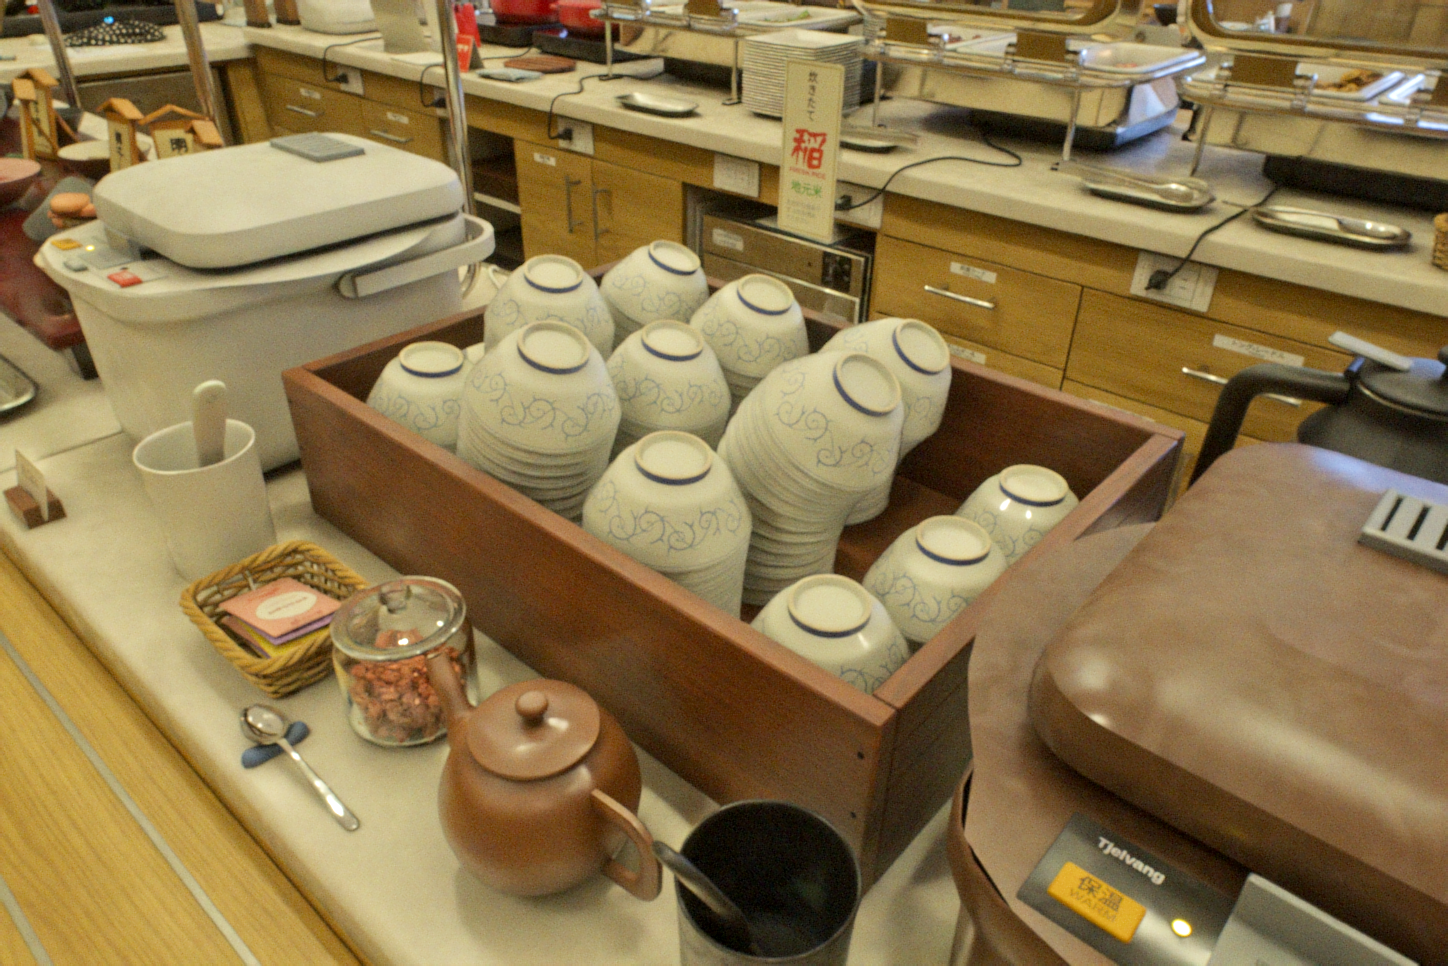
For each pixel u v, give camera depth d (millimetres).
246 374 880
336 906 580
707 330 882
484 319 950
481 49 2855
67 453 987
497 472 709
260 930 605
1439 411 609
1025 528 750
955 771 621
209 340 845
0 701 766
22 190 1398
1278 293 1464
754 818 496
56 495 922
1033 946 347
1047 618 492
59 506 884
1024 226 1685
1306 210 1518
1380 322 1392
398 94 2766
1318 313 1439
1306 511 471
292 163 924
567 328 709
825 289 2005
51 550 849
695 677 588
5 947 595
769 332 866
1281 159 1676
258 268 855
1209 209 1587
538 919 558
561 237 2528
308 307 900
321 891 591
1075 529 648
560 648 687
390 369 821
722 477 650
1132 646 396
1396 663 379
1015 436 847
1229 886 363
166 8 3447
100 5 3355
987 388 847
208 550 791
